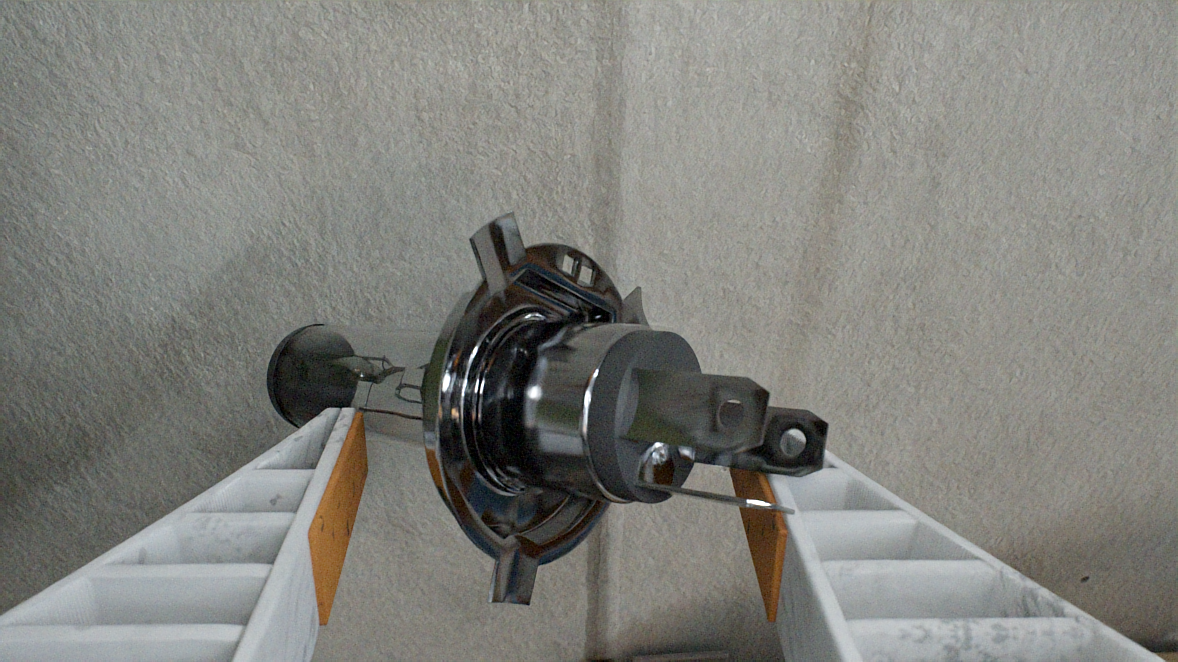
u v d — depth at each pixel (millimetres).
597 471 115
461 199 216
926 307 248
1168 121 215
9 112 194
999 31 197
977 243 235
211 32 186
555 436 116
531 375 119
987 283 244
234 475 122
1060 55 202
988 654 99
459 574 314
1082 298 249
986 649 98
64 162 203
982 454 290
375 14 186
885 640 97
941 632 97
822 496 126
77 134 199
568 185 215
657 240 227
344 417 137
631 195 218
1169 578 345
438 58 193
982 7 193
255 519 114
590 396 114
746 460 121
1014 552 327
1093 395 275
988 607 109
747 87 202
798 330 250
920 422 278
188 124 199
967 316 251
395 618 329
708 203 221
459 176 212
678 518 301
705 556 316
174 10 183
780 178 218
